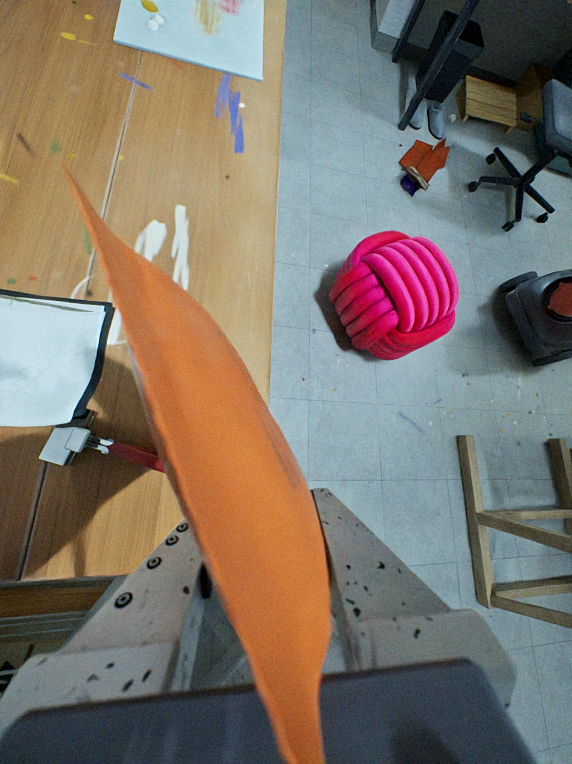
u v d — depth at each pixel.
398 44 1.870
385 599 0.065
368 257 1.025
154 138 0.425
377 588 0.068
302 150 1.559
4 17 0.417
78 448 0.276
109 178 0.392
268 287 0.407
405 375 1.355
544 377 1.553
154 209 0.396
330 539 0.083
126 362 0.339
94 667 0.052
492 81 2.098
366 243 1.086
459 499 1.262
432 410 1.342
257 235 0.424
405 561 1.142
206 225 0.409
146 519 0.305
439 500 1.239
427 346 1.426
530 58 1.973
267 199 0.444
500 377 1.483
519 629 1.179
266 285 0.407
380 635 0.056
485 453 1.350
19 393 0.294
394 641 0.055
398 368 1.356
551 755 1.088
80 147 0.394
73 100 0.409
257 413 0.055
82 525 0.291
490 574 1.147
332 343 1.309
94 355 0.316
